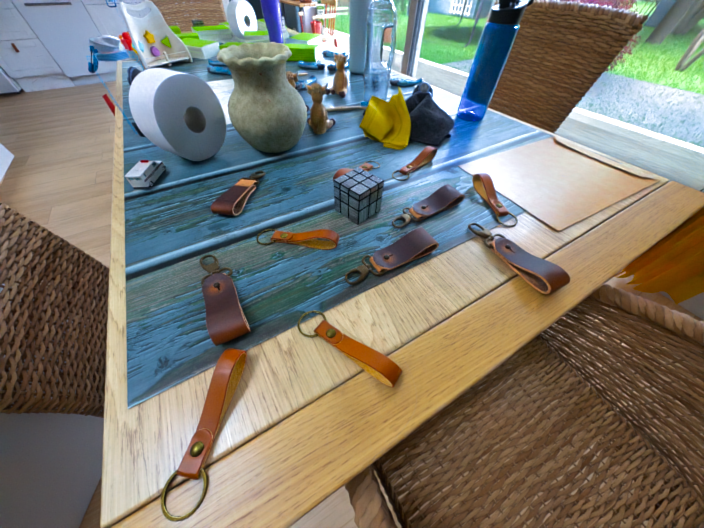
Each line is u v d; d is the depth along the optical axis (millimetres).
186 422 223
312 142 571
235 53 448
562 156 536
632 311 447
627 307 450
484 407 514
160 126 418
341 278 324
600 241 374
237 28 1267
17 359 390
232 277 324
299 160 518
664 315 416
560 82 828
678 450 444
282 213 408
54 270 527
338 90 774
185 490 194
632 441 476
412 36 1923
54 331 465
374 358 236
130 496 192
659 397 452
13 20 2585
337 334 267
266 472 201
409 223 395
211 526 182
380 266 323
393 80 829
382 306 300
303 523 699
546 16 791
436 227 389
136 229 380
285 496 192
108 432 217
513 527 406
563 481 441
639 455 461
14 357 426
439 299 307
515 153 544
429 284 321
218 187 454
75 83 3122
